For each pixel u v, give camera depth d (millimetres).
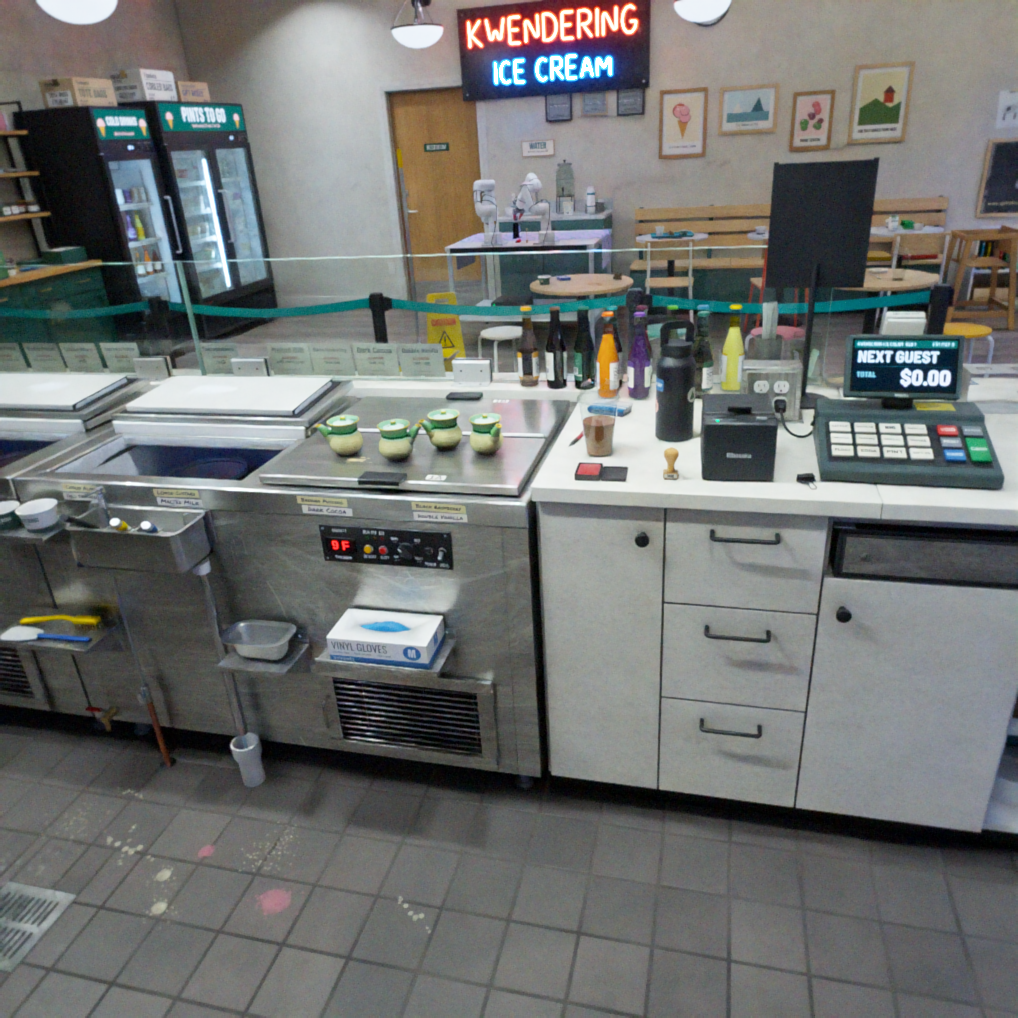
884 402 1750
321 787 2201
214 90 8126
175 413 2267
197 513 1924
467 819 2068
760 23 6782
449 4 7287
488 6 7184
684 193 7479
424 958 1723
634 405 2151
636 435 1938
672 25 6940
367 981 1682
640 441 1899
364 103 7828
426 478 1802
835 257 1939
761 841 1953
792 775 1867
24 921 1862
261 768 2221
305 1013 1626
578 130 7470
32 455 2185
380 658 1821
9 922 1861
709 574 1699
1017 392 2068
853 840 1940
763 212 7325
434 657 1838
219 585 2023
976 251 6850
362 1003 1639
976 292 7001
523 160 7697
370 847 2003
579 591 1795
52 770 2324
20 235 6278
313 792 2186
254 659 1977
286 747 2358
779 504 1576
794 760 1848
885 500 1532
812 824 1991
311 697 2112
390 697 2031
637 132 7358
